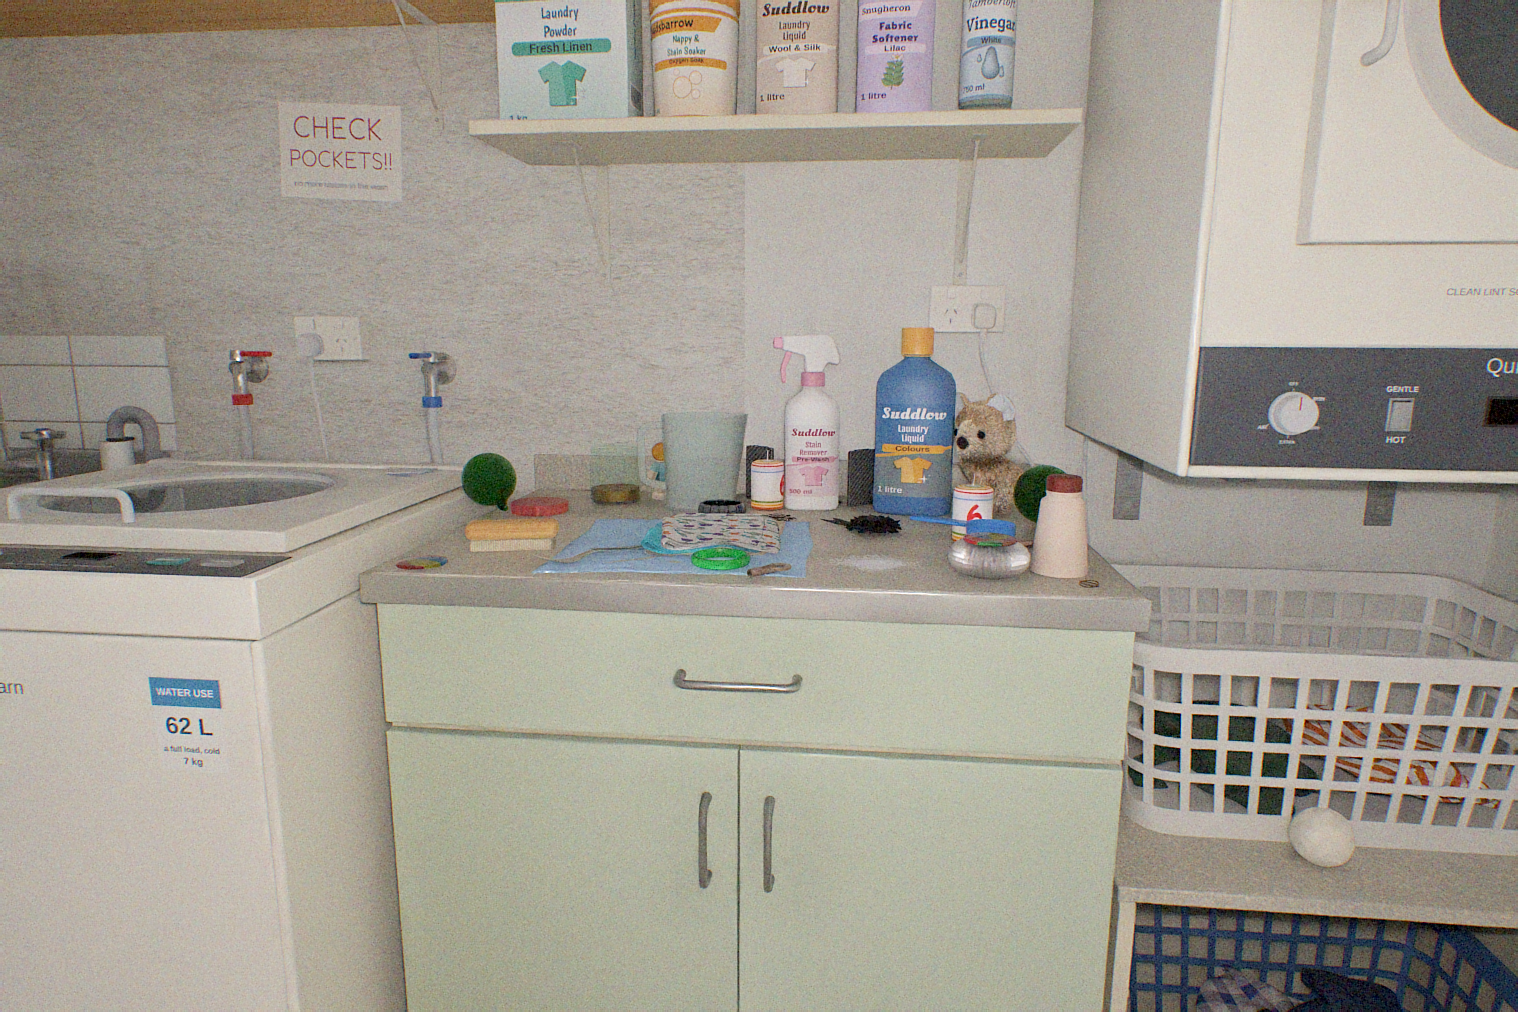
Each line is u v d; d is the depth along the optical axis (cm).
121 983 101.0
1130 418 110.8
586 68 129.3
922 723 100.4
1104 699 97.7
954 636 98.2
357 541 108.6
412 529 122.0
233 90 153.0
